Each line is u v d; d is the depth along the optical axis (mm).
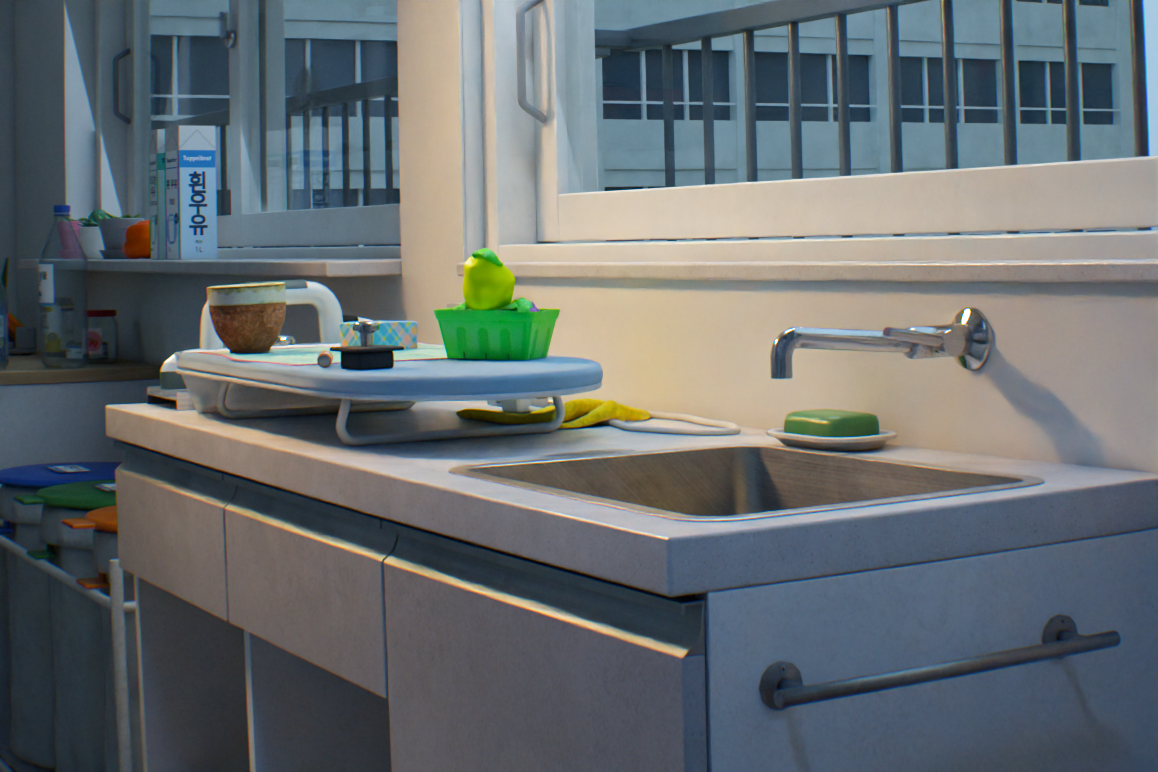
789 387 2011
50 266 3732
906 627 1411
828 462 1780
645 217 2422
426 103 2758
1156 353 1571
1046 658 1423
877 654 1397
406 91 2816
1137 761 1516
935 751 1419
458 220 2669
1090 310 1638
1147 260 1568
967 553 1441
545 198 2642
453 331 2071
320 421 2233
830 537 1382
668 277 2189
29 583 3393
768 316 2044
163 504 2310
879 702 1396
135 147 4422
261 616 2024
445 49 2707
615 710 1398
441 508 1622
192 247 3547
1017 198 1846
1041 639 1472
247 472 2025
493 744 1565
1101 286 1627
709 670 1330
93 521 2889
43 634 3381
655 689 1351
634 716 1375
